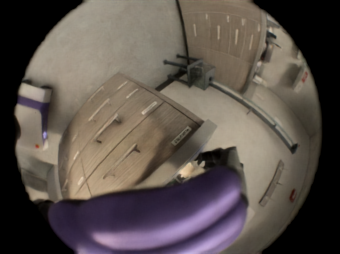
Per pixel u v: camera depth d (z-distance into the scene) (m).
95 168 0.235
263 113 0.606
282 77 0.383
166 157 0.205
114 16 0.226
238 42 0.359
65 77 0.315
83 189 0.207
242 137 0.592
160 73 0.956
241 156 0.536
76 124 0.411
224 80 0.809
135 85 0.373
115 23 0.287
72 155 0.300
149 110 0.279
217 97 0.811
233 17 0.180
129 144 0.243
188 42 0.712
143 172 0.200
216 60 0.685
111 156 0.240
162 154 0.210
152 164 0.204
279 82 0.470
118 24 0.309
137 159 0.218
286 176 0.274
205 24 0.399
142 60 0.706
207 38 0.530
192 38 0.633
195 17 0.375
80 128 0.369
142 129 0.254
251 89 0.733
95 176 0.221
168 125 0.240
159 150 0.216
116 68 0.602
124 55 0.562
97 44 0.342
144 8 0.272
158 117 0.259
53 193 0.265
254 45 0.270
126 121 0.284
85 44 0.272
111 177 0.210
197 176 0.052
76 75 0.384
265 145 0.494
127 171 0.209
